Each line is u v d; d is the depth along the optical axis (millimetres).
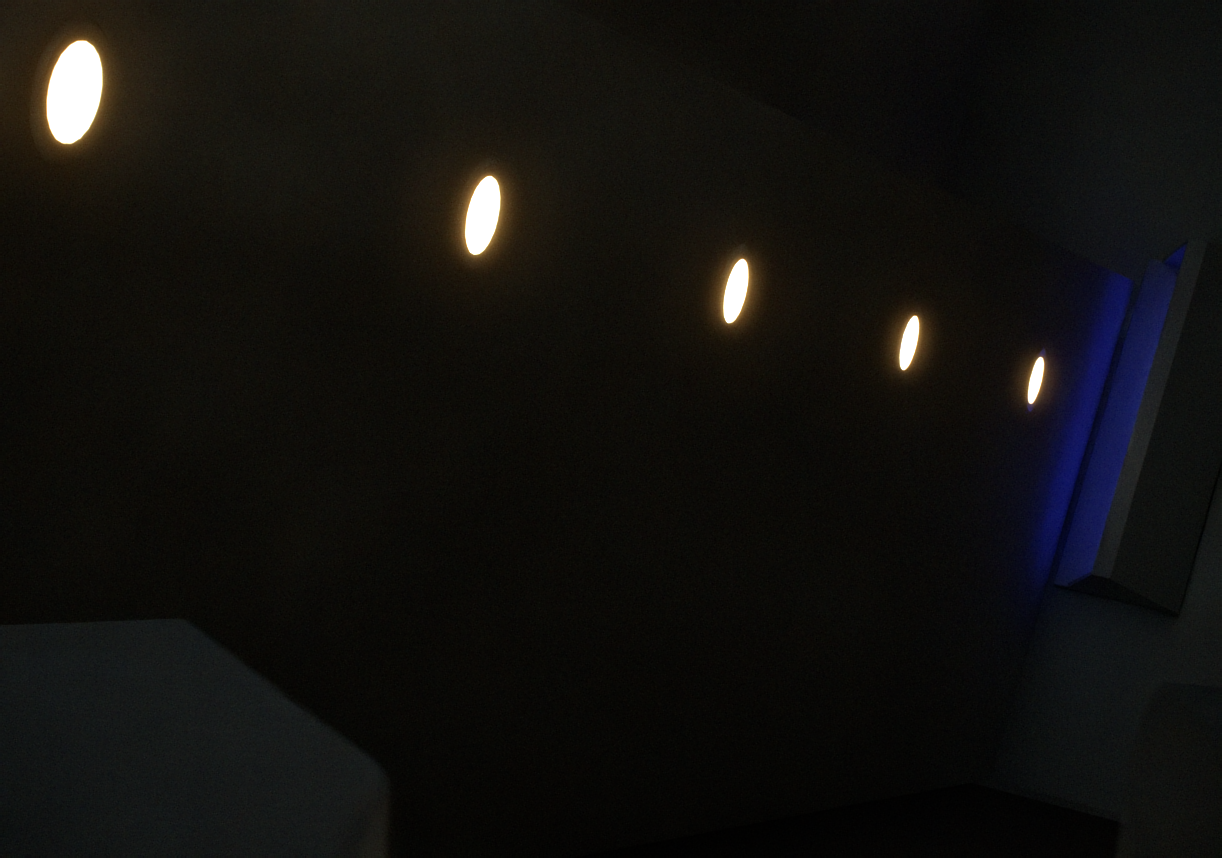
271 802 89
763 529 3366
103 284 2031
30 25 1893
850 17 4258
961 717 4327
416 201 2421
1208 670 4523
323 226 2290
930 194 3654
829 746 3773
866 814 3866
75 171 1972
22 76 1897
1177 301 4546
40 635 111
